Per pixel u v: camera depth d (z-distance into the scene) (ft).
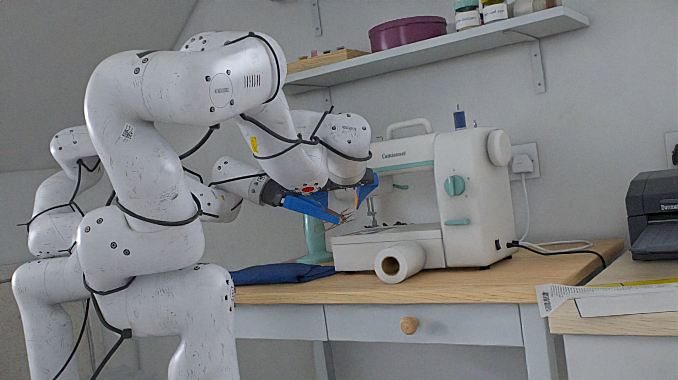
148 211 2.615
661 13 4.779
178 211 2.672
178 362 2.899
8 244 7.196
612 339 3.024
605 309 3.057
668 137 4.813
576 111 5.172
